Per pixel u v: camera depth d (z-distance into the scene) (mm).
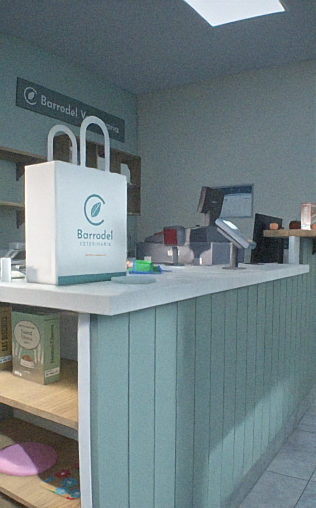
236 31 3034
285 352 1902
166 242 1759
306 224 2163
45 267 897
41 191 893
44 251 896
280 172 3678
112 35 3131
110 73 3890
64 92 3574
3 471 1040
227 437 1336
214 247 1825
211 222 1909
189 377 1088
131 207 4211
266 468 1774
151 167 4430
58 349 1050
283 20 2808
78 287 841
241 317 1398
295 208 3622
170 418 1010
